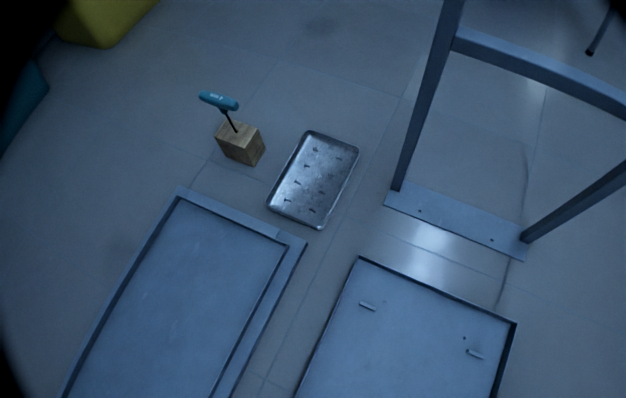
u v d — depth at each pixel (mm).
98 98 756
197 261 570
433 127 691
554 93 726
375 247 597
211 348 517
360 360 515
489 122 694
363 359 516
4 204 655
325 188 641
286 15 839
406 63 762
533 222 608
